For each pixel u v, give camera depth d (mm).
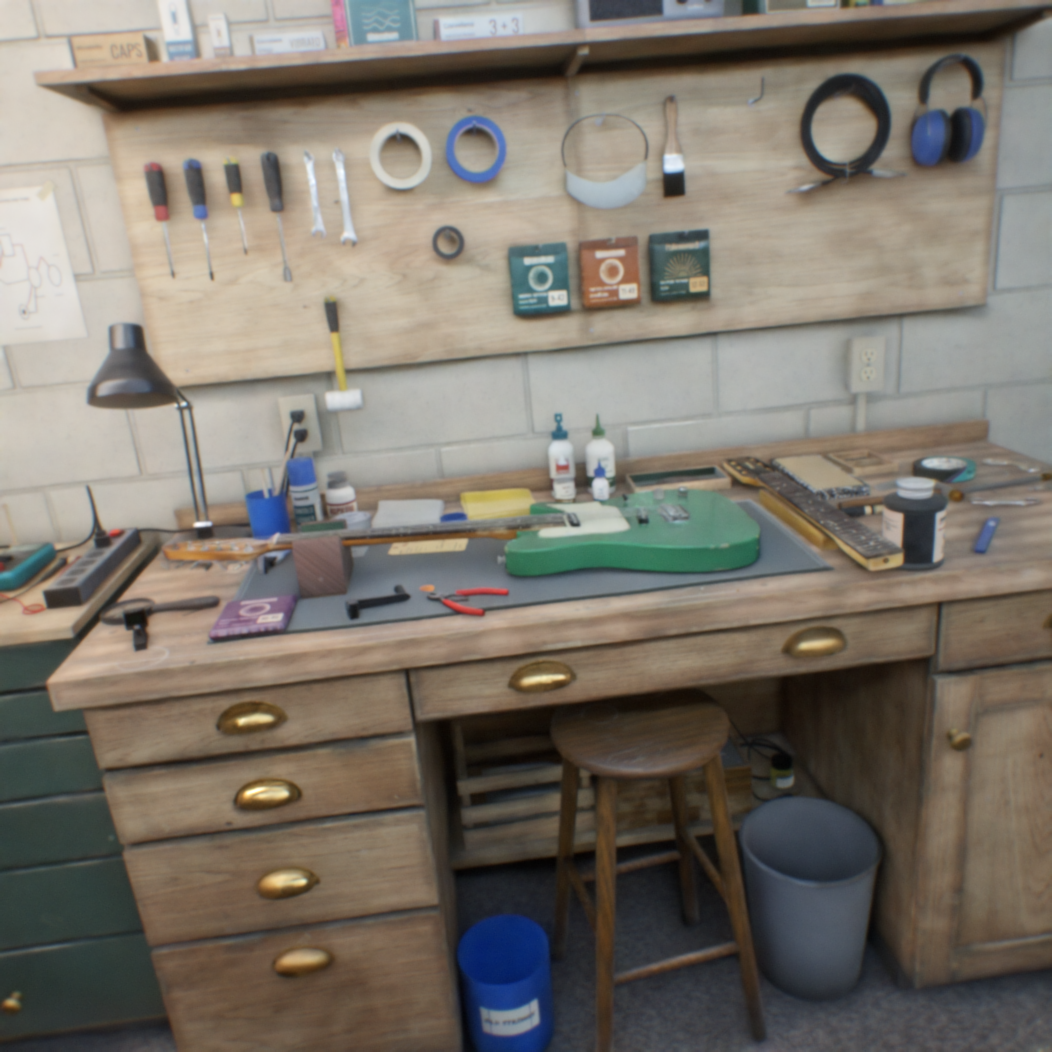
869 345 1863
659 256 1715
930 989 1680
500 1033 1579
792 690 2045
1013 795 1493
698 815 1853
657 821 1847
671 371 1876
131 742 1293
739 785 1839
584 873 1763
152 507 1857
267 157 1601
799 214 1769
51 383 1760
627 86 1665
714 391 1904
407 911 1450
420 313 1757
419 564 1525
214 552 1423
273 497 1667
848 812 1737
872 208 1780
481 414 1865
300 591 1411
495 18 1470
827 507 1500
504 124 1665
